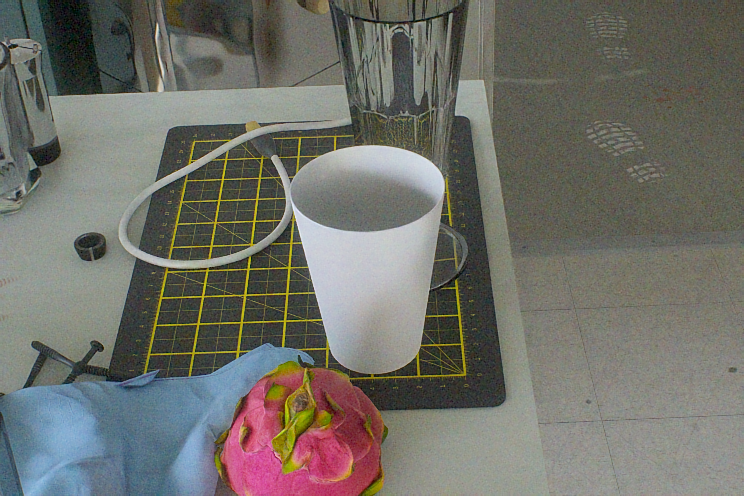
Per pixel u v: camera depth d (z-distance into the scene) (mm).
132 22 1684
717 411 2130
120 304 735
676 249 2505
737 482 1998
